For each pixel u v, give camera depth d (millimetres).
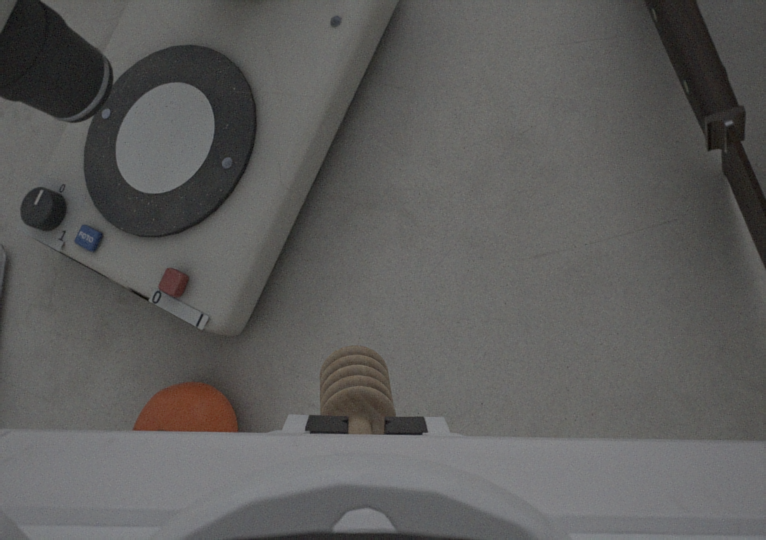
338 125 380
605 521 98
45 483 105
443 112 376
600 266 331
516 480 110
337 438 128
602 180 339
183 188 373
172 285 357
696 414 304
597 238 334
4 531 70
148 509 97
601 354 322
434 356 348
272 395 373
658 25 321
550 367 328
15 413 427
